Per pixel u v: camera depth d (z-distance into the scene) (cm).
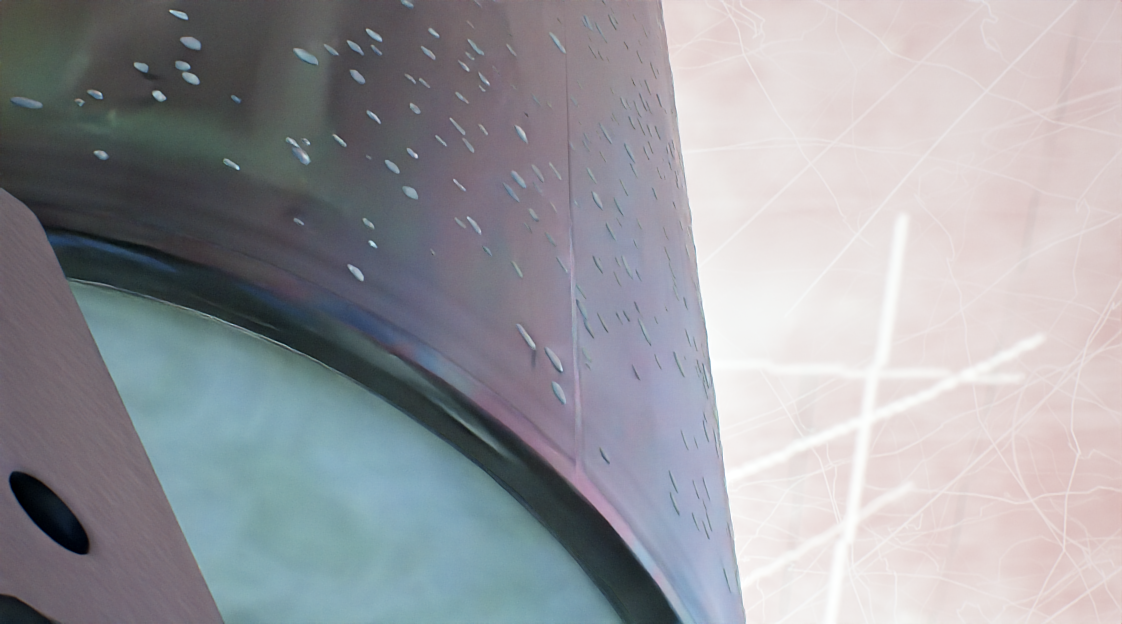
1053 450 48.6
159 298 11.3
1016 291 46.7
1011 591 50.3
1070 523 49.5
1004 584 50.1
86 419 7.2
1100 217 46.0
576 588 12.0
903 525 49.2
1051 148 45.2
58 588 6.2
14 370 7.0
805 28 43.6
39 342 7.3
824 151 44.8
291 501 11.8
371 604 12.1
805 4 43.3
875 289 46.4
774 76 44.0
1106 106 44.9
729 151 44.6
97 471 6.9
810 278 46.1
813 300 46.4
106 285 11.3
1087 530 49.7
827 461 48.2
